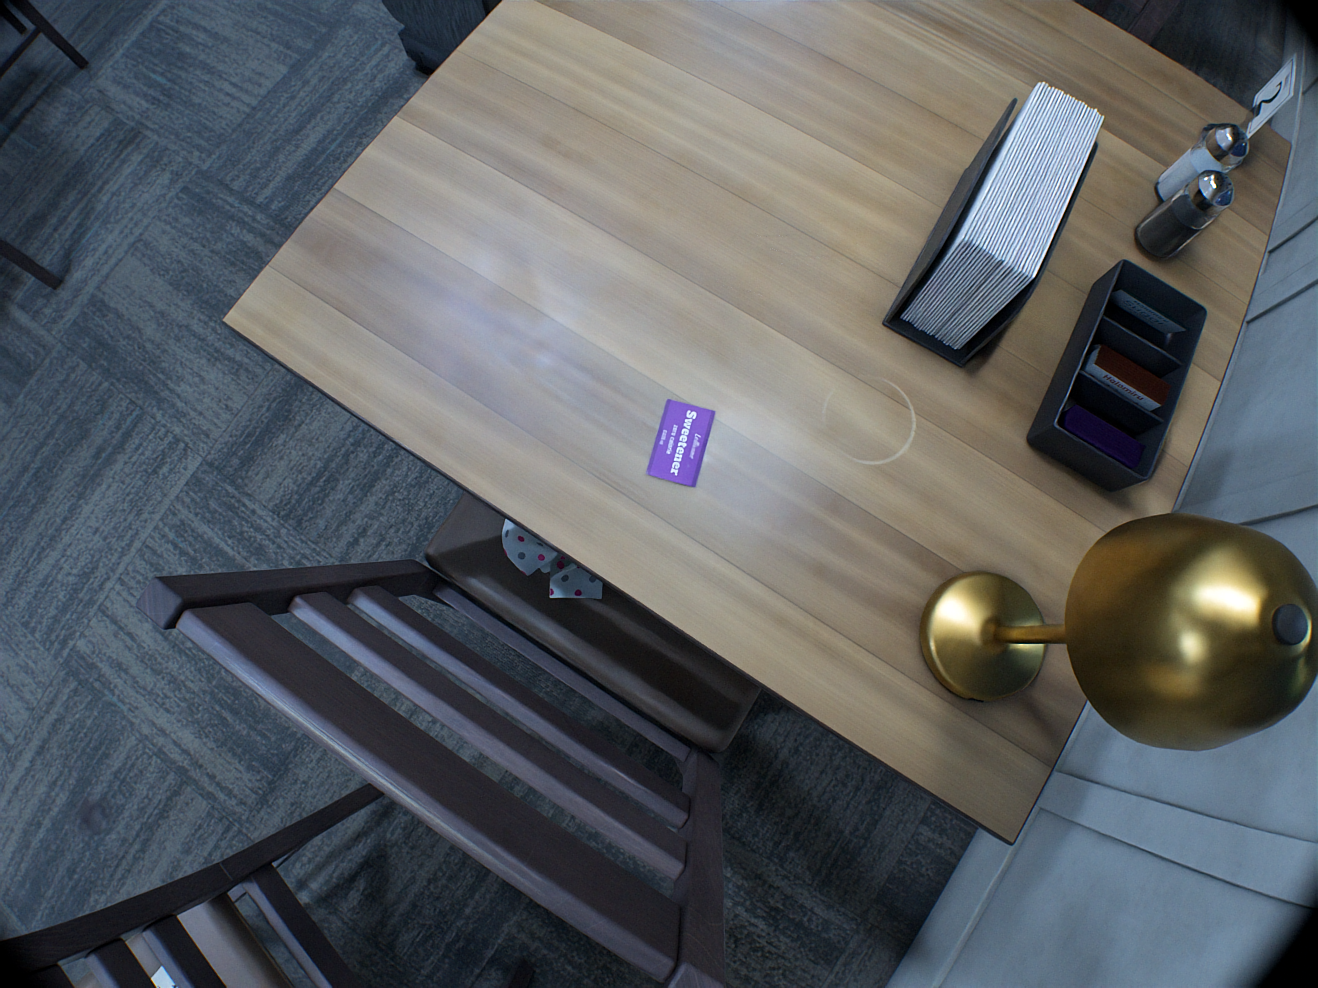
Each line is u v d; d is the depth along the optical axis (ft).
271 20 5.169
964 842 3.775
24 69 5.189
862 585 1.686
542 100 2.016
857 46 2.055
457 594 2.751
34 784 3.866
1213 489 3.552
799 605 1.677
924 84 2.021
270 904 2.486
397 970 3.648
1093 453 1.616
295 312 1.869
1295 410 3.171
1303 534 2.702
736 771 3.886
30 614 4.113
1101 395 1.695
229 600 1.492
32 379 4.487
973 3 2.101
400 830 3.827
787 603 1.679
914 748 1.598
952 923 3.436
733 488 1.744
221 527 4.233
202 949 2.306
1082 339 1.715
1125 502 1.724
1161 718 0.871
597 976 3.641
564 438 1.779
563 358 1.828
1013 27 2.079
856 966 3.632
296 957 2.438
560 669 2.681
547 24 2.085
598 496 1.743
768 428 1.779
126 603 4.128
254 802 3.860
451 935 3.694
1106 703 0.940
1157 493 1.728
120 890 3.729
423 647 2.017
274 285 1.889
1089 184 1.940
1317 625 0.783
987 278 1.510
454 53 2.064
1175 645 0.826
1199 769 2.569
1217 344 1.823
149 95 5.031
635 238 1.906
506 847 1.255
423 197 1.945
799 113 1.996
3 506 4.279
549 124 1.995
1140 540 0.941
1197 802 2.474
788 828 3.812
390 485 4.283
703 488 1.745
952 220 1.508
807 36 2.064
